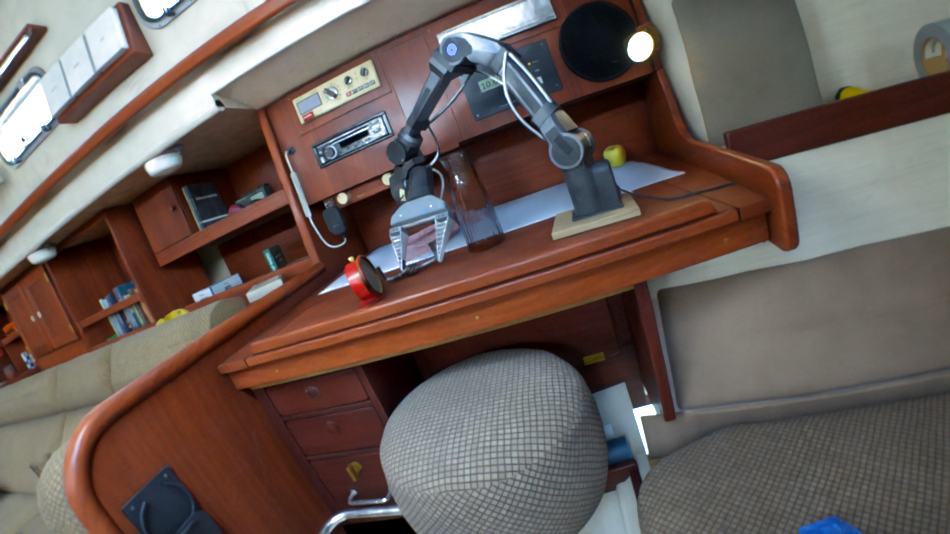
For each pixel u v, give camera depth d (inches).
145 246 54.13
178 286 58.18
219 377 27.22
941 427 14.17
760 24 25.34
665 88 34.68
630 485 26.07
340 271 48.95
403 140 33.38
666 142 41.73
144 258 53.43
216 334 27.84
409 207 33.54
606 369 32.95
